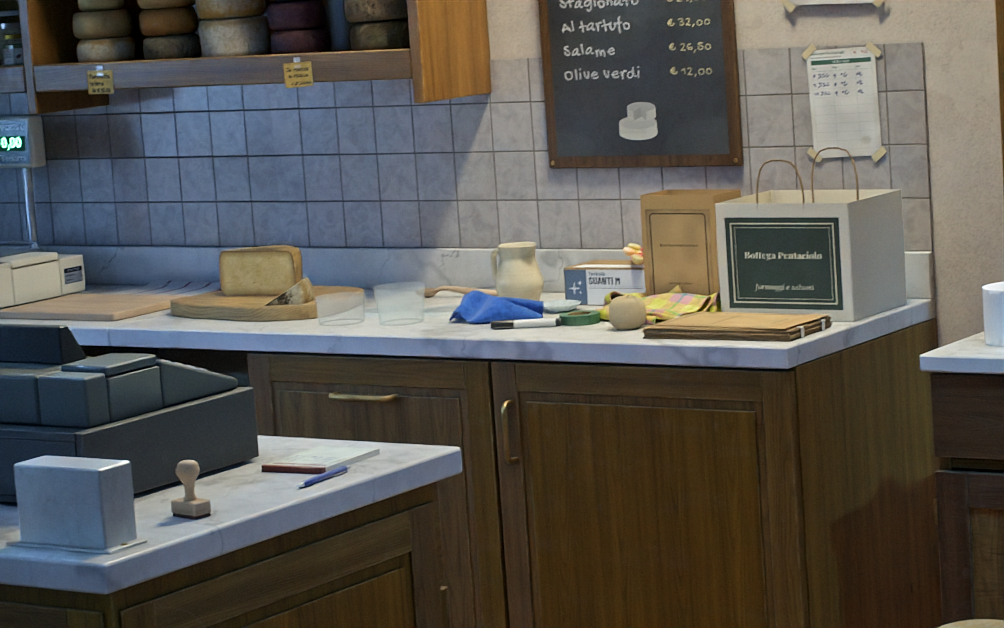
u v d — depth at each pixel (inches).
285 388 220.11
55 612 139.58
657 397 200.63
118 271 258.70
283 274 231.83
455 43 228.47
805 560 196.66
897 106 211.99
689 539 200.66
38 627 140.41
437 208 237.73
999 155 208.19
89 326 230.94
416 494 158.24
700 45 220.25
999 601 186.66
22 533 141.75
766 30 217.74
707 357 197.40
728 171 221.13
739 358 195.93
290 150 245.83
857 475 202.66
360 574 154.07
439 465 158.68
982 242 210.00
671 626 202.62
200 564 142.98
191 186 252.91
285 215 247.22
